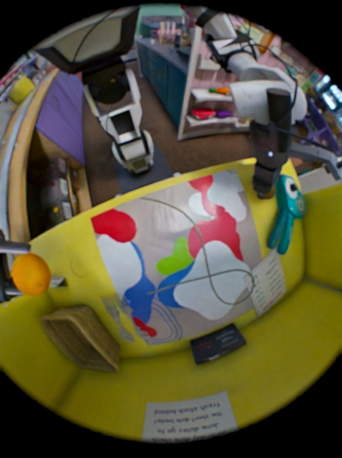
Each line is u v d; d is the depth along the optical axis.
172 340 0.300
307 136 1.102
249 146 1.233
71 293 0.305
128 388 0.158
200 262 0.306
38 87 0.352
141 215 0.309
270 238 0.287
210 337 0.282
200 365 0.216
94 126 1.241
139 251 0.305
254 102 0.099
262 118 0.115
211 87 0.559
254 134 0.156
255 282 0.300
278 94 0.055
